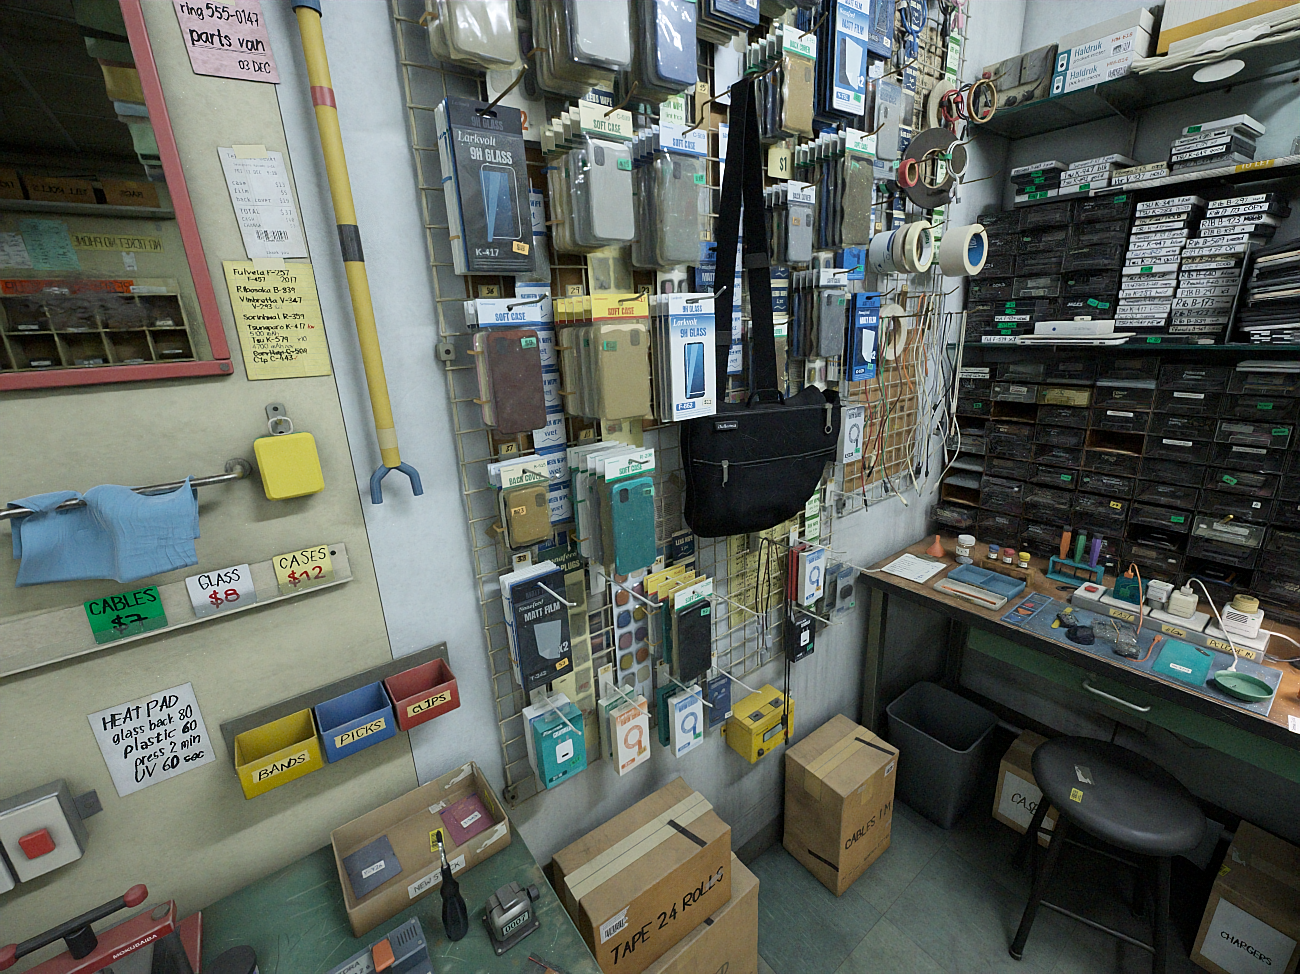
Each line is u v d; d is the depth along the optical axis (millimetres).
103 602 600
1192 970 1241
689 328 843
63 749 609
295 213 637
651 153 793
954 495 1772
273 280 637
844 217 1005
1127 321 1318
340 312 685
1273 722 931
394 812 804
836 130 1125
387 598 789
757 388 1040
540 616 856
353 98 650
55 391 551
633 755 1008
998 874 1468
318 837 797
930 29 1276
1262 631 1093
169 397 604
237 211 606
